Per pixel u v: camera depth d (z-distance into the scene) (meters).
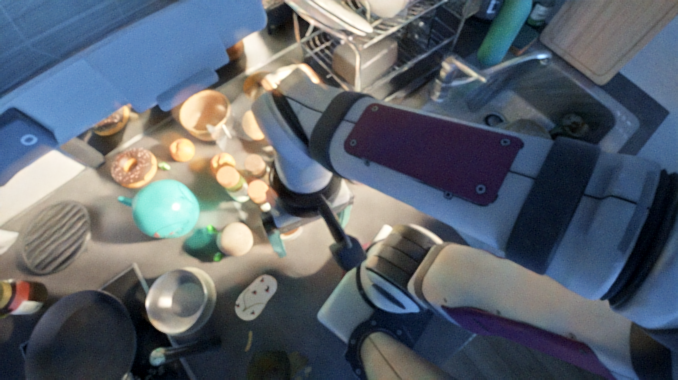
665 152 0.856
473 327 0.235
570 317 0.150
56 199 0.698
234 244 0.588
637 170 0.088
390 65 0.752
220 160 0.675
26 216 0.681
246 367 0.561
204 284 0.609
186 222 0.618
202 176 0.717
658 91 0.782
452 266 0.246
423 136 0.135
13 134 0.081
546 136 0.864
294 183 0.246
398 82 0.816
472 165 0.118
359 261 0.251
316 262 0.637
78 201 0.695
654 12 0.638
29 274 0.628
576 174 0.097
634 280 0.083
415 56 0.853
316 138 0.167
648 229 0.079
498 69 0.694
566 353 0.159
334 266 0.633
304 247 0.649
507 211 0.106
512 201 0.106
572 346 0.149
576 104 0.856
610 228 0.084
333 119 0.164
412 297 0.301
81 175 0.722
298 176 0.237
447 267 0.249
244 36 0.116
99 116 0.101
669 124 0.804
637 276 0.082
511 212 0.105
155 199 0.580
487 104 0.985
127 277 0.622
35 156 0.090
